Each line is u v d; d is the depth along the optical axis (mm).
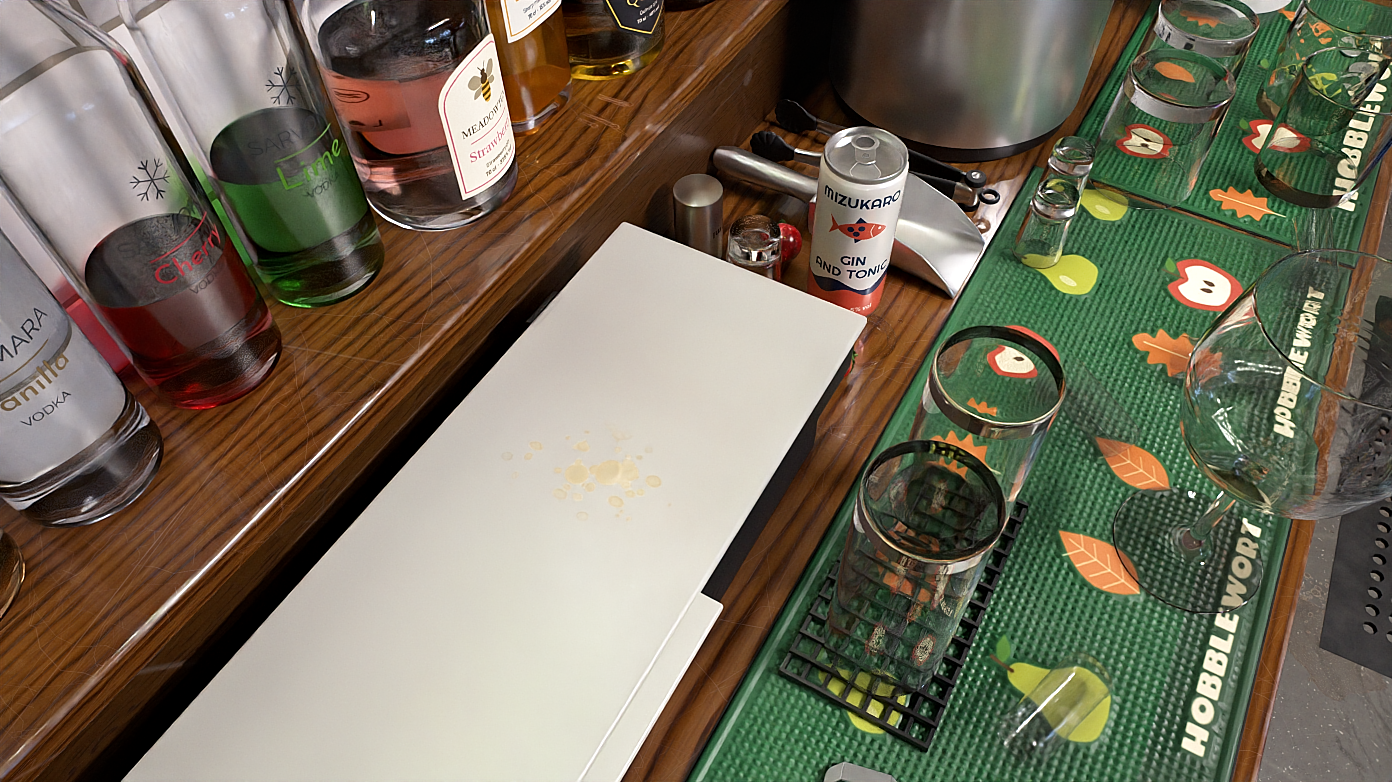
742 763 484
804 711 501
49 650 401
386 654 418
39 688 392
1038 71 702
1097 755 486
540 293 599
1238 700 501
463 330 526
